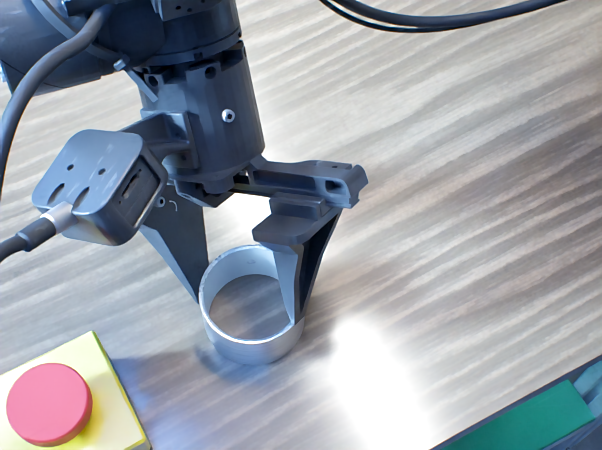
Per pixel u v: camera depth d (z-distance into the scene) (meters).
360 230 0.612
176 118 0.475
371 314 0.589
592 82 0.658
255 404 0.566
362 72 0.661
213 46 0.465
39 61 0.400
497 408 0.566
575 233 0.612
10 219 0.614
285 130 0.642
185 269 0.566
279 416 0.563
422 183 0.626
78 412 0.484
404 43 0.671
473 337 0.583
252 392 0.569
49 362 0.520
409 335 0.584
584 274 0.601
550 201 0.621
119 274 0.599
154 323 0.586
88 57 0.446
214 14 0.461
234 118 0.484
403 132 0.642
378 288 0.596
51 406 0.485
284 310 0.590
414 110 0.649
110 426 0.506
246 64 0.489
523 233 0.612
